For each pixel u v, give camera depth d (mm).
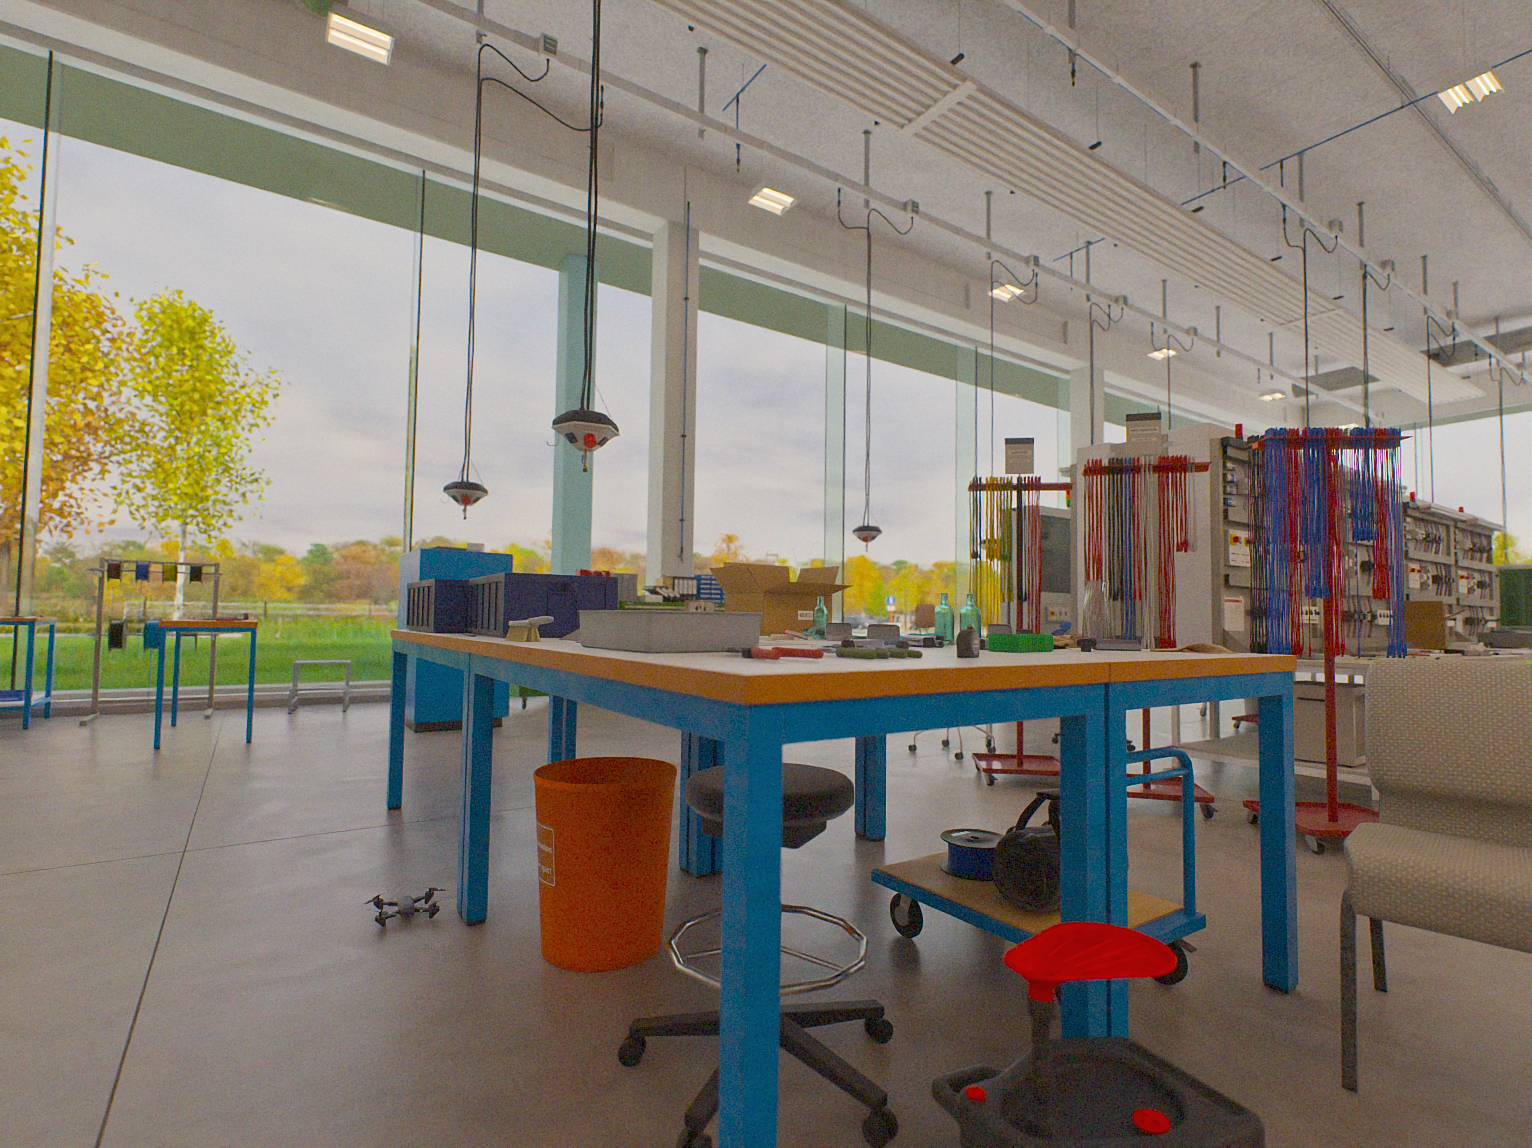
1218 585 4229
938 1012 1785
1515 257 11709
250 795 3809
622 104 8496
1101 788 1467
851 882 2663
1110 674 1484
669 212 9437
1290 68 7809
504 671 2000
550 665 1671
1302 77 7934
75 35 6536
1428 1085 1526
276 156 8494
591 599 2685
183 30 6732
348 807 3599
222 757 4794
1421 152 9157
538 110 8533
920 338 13689
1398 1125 1402
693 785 1492
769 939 1023
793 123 8781
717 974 1960
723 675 1056
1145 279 12627
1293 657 1950
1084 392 14570
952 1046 1643
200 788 3945
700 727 1119
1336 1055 1628
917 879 2144
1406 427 19304
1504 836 1670
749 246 10107
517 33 6526
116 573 6229
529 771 4491
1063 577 8421
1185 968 1898
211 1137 1327
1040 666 1360
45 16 6331
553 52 6601
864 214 10726
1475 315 13894
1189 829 1926
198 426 27391
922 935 2221
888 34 6423
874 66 6795
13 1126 1348
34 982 1869
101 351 34916
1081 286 11161
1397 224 10798
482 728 2279
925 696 1204
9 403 19430
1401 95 7881
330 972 1942
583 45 7627
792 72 6860
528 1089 1473
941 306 12181
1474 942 2225
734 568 3270
